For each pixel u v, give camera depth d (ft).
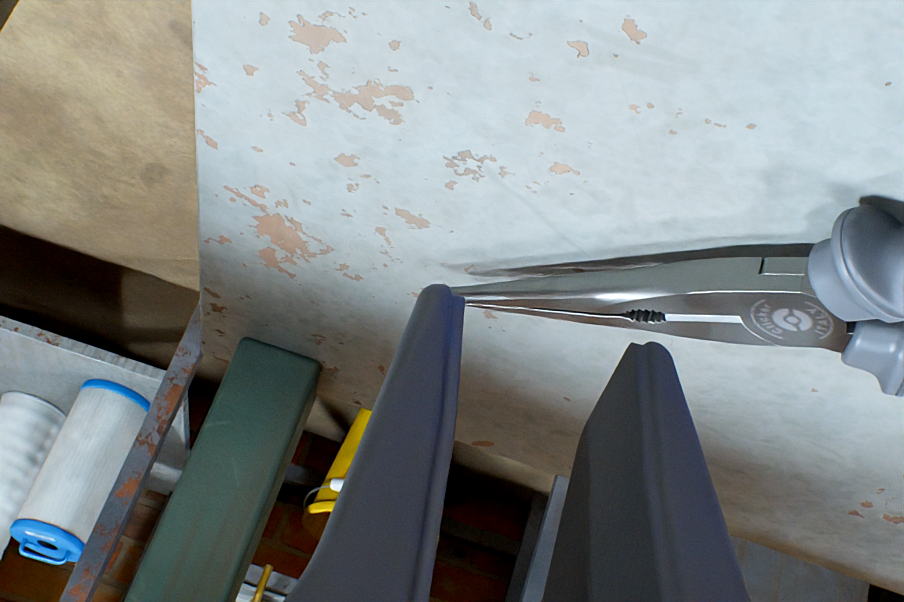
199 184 1.345
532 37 1.030
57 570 8.006
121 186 6.732
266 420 1.545
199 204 1.378
